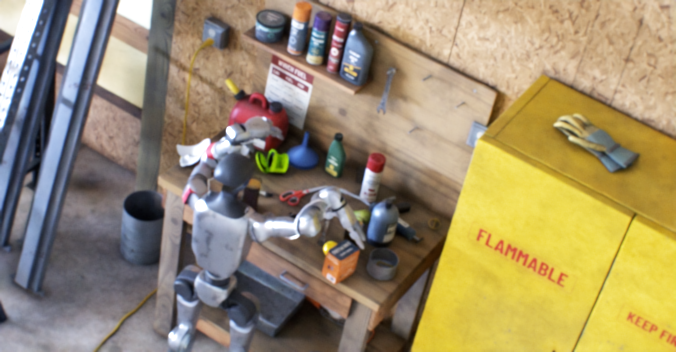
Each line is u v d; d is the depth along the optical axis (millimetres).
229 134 4095
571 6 3870
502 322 4003
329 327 4927
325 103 4634
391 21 4307
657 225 3509
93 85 4654
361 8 4354
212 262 4144
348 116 4601
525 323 3948
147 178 5527
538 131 3770
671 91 3812
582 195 3573
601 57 3899
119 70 5493
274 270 4373
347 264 4173
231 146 4111
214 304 4270
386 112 4486
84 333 4951
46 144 4994
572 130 3754
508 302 3945
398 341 4931
